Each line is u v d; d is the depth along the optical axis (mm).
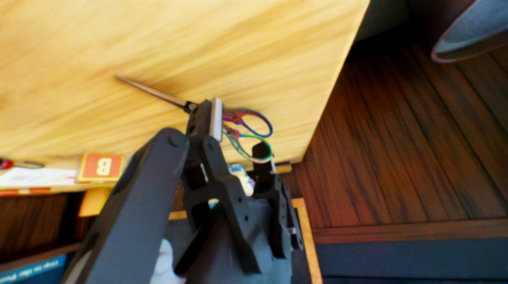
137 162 54
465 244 381
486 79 453
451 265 378
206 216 70
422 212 419
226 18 62
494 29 326
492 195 387
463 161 421
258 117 152
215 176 61
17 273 531
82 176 169
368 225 445
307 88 116
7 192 321
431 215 412
